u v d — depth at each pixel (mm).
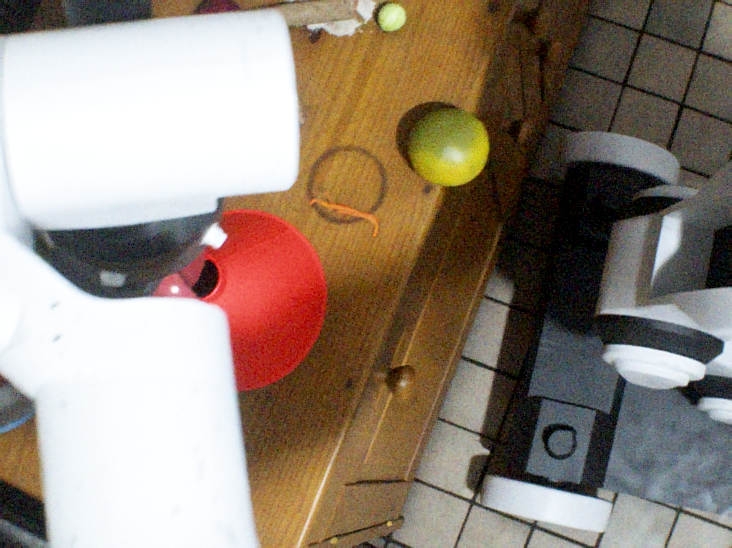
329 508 997
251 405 864
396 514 1551
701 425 1460
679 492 1448
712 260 978
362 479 1199
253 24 346
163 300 313
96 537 290
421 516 1670
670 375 1035
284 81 339
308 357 863
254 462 855
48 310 304
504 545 1640
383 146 885
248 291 809
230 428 320
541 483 1522
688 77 1725
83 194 344
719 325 834
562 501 1447
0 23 898
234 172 350
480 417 1684
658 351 1020
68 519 296
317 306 863
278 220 887
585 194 1505
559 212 1539
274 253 845
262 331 829
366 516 1274
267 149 345
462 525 1658
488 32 888
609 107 1739
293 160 352
